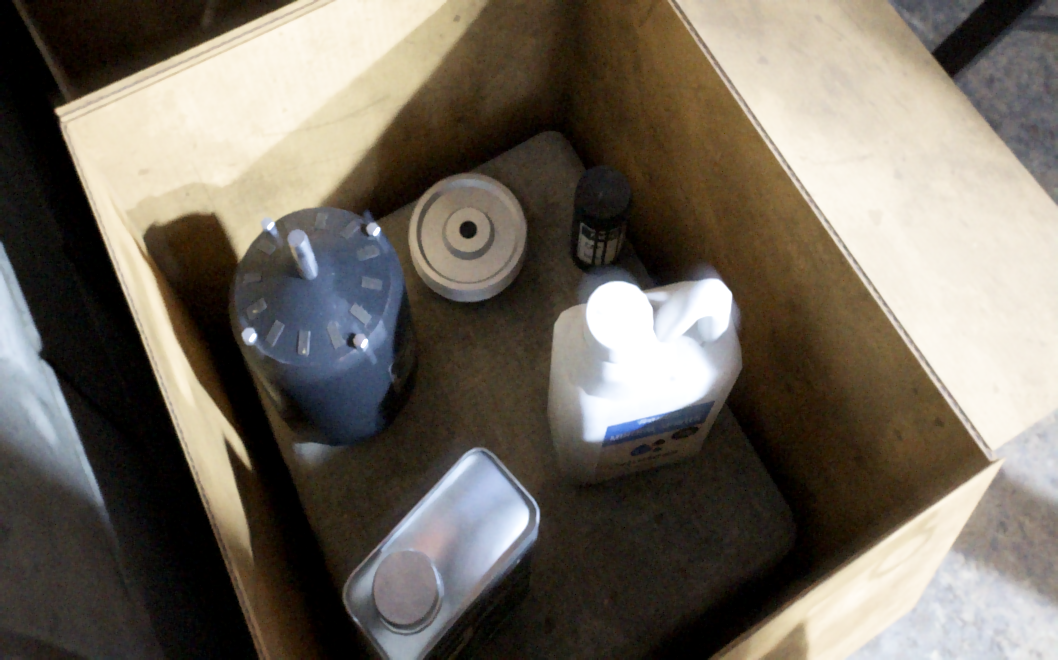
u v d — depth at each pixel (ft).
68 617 1.310
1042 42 4.250
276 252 2.091
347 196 2.668
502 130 2.844
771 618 1.592
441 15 2.311
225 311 2.767
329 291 2.032
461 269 2.545
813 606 1.669
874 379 1.960
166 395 1.732
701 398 2.017
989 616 3.301
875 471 2.112
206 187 2.320
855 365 2.007
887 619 2.157
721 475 2.426
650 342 1.925
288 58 2.142
